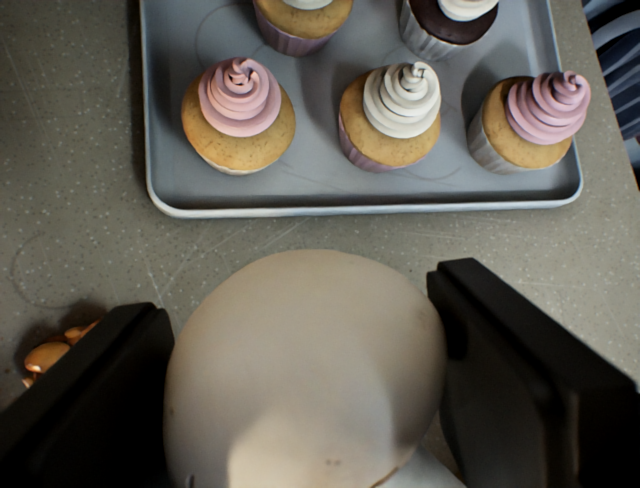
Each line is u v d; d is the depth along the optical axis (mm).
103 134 297
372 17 353
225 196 301
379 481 53
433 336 58
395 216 328
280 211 293
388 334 54
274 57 329
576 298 345
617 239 364
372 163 299
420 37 331
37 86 294
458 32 320
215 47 321
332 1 300
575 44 395
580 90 278
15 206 277
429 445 300
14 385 259
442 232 334
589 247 357
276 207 293
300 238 310
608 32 438
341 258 65
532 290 339
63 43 304
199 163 302
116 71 307
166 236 292
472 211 342
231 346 55
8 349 262
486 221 343
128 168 296
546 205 340
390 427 51
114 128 299
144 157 299
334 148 325
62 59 301
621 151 382
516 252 343
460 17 314
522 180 352
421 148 294
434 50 337
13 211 277
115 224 287
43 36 302
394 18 358
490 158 327
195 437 54
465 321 58
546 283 343
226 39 324
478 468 62
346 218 320
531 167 315
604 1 439
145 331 67
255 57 326
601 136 381
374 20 353
